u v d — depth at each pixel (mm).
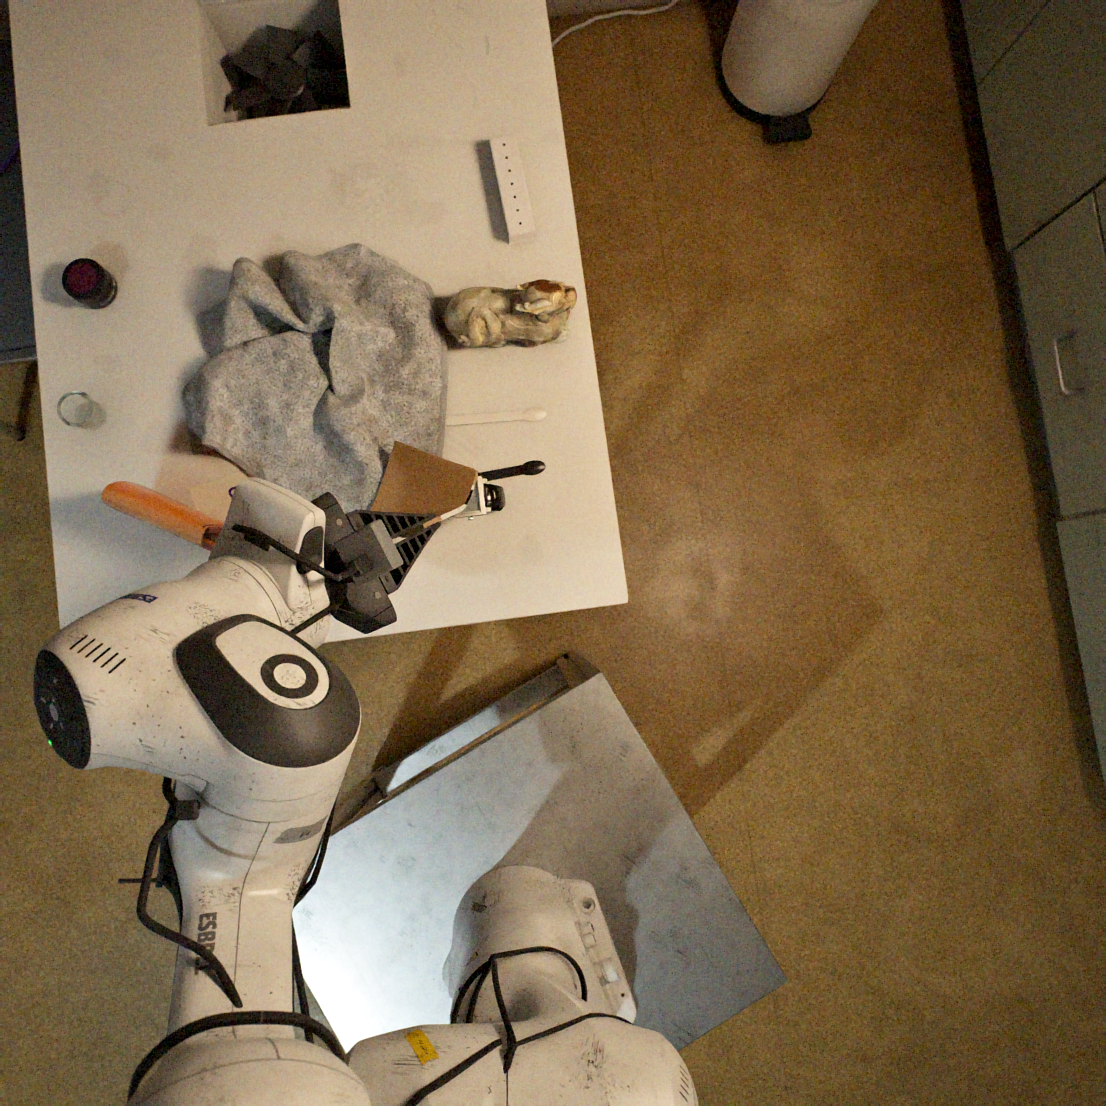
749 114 1642
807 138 1620
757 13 1430
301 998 524
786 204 1649
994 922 1535
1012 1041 1518
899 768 1558
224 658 457
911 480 1603
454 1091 533
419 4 876
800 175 1654
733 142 1659
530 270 853
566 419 840
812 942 1532
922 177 1654
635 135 1660
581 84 1669
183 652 465
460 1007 687
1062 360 1420
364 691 1569
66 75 870
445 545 829
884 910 1537
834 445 1609
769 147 1658
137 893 1538
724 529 1595
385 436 828
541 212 858
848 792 1554
